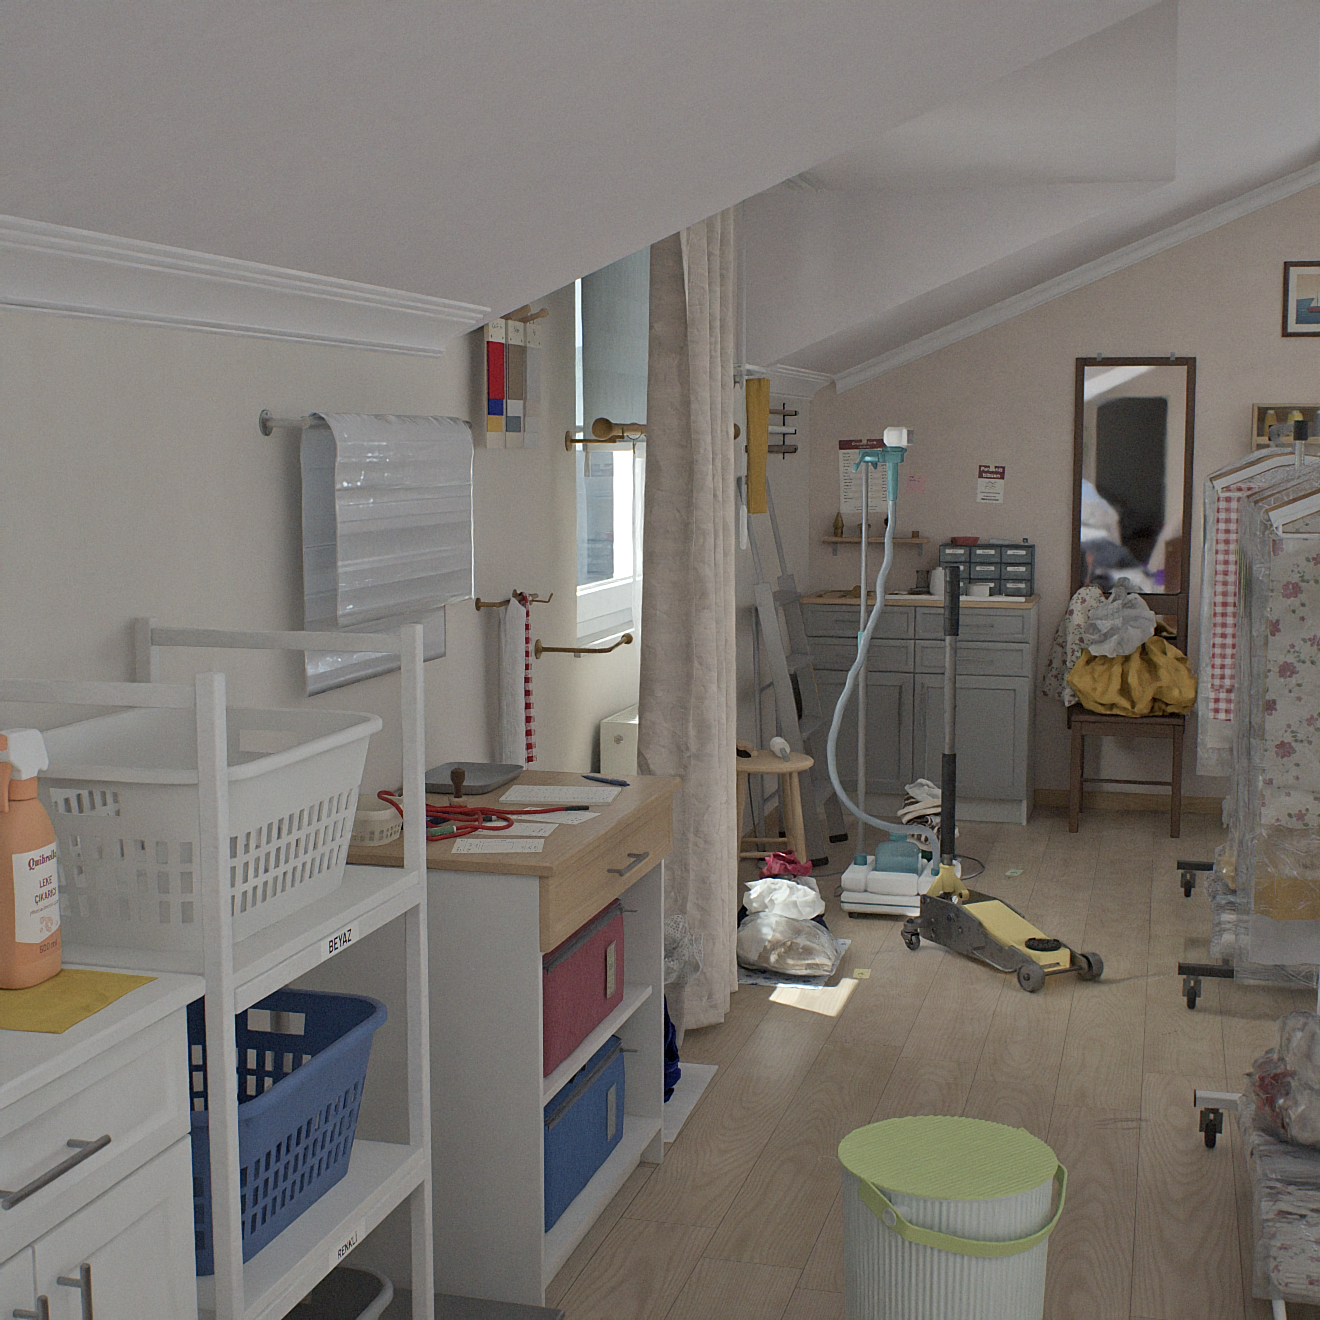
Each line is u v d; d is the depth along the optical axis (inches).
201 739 79.98
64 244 91.71
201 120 84.36
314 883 94.83
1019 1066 174.48
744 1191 145.37
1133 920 227.78
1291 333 281.49
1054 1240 136.14
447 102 95.59
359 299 126.15
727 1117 161.43
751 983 201.12
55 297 96.63
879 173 229.21
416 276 128.23
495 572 163.62
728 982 188.32
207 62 78.25
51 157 81.40
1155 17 143.75
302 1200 94.54
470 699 158.68
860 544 303.10
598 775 149.07
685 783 174.80
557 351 178.13
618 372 194.47
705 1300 126.73
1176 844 270.81
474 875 119.91
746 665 262.71
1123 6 133.25
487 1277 122.88
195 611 113.18
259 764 85.11
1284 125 224.54
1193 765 293.03
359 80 87.49
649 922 148.97
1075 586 293.88
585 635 197.56
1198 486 288.17
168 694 80.34
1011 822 286.75
